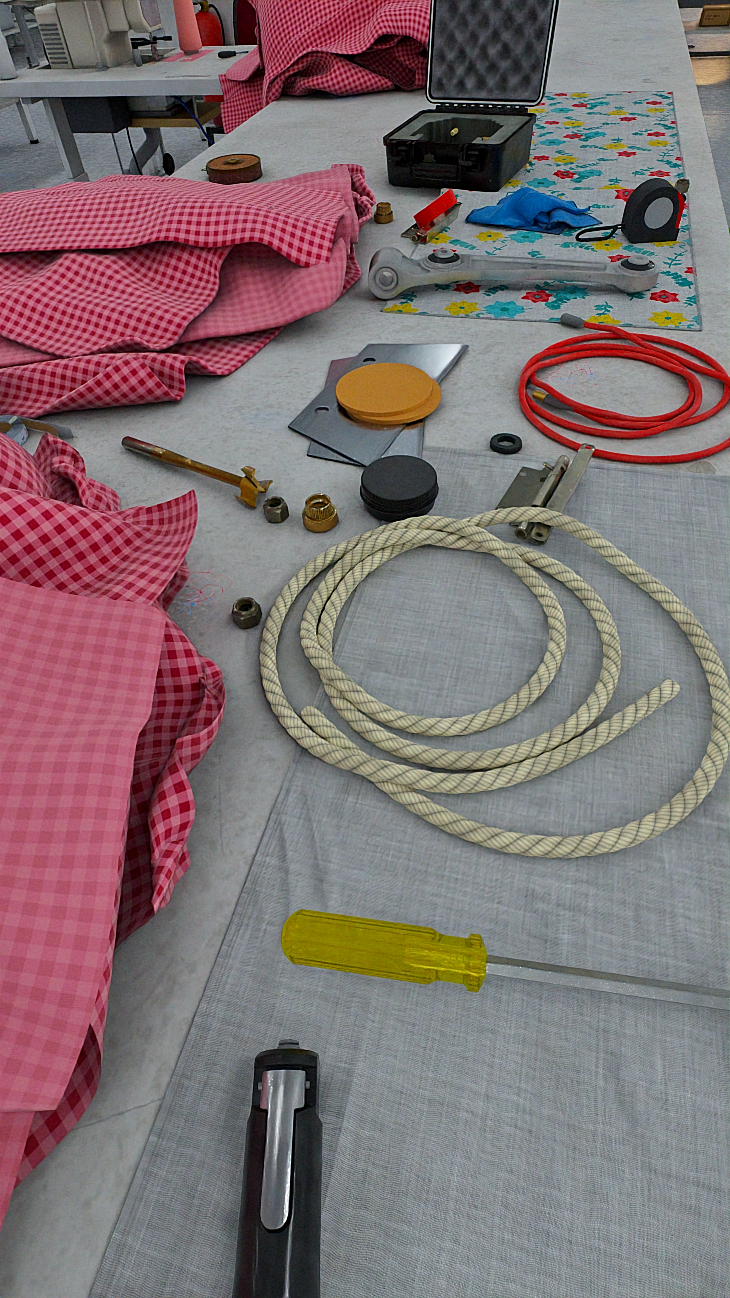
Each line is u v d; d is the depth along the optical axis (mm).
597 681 440
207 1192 281
